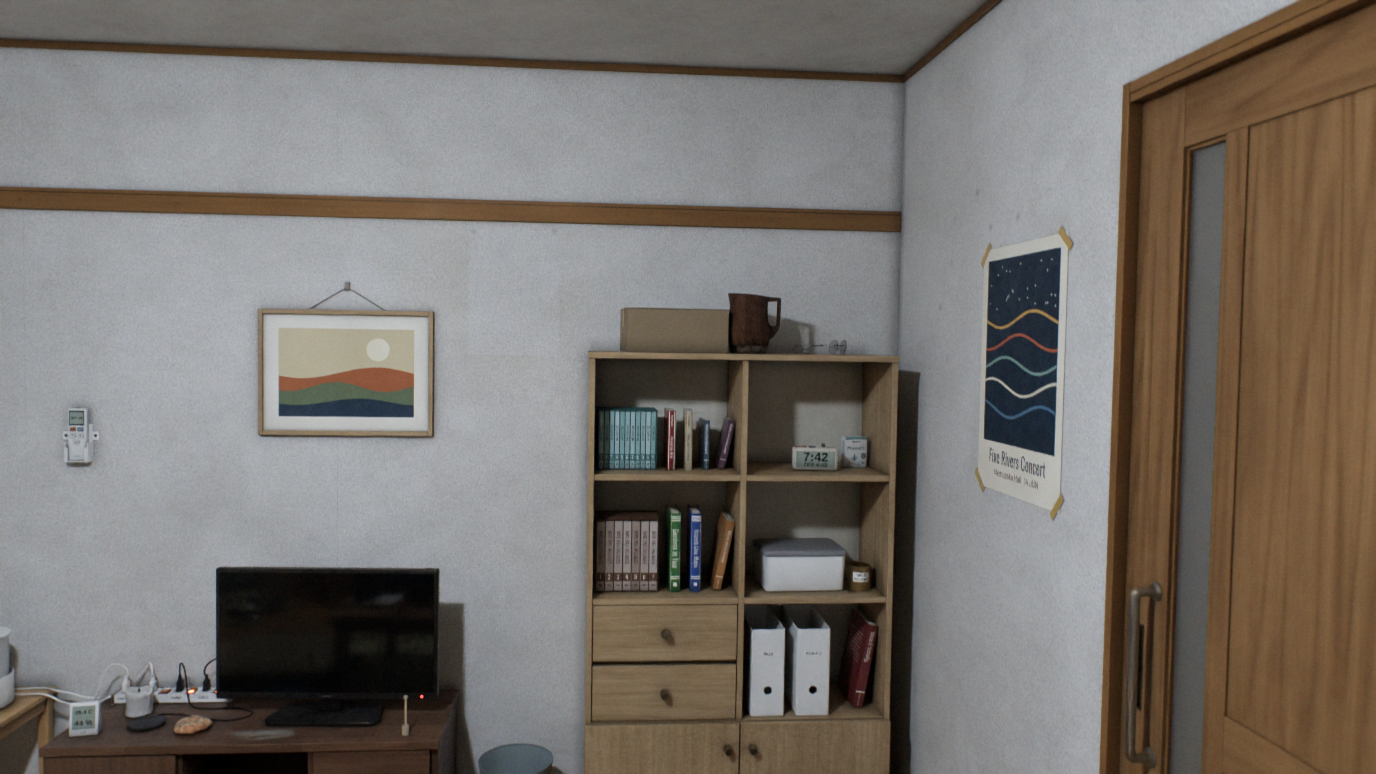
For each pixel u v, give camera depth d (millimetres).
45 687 2805
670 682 2689
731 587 2811
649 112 2923
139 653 2863
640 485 2952
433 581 2699
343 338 2868
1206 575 1533
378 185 2864
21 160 2776
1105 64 1804
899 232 3005
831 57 2805
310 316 2857
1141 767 1685
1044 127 2047
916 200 2860
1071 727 1901
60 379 2811
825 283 2992
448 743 2773
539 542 2950
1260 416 1402
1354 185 1233
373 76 2850
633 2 2377
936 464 2666
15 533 2818
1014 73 2198
